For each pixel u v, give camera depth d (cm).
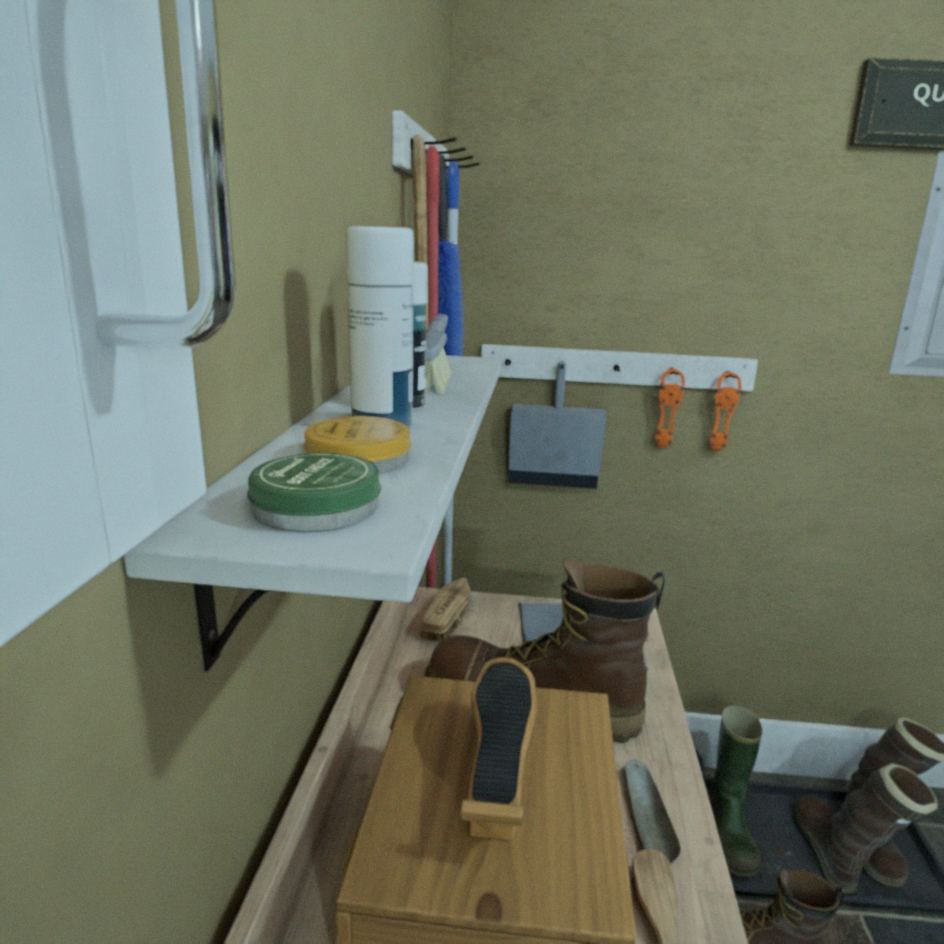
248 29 54.0
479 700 65.9
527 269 166.4
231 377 55.8
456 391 88.0
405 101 111.3
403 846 57.7
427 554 46.0
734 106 149.6
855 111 147.1
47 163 13.8
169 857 50.3
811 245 157.4
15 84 12.7
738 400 171.4
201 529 45.1
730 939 65.3
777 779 204.2
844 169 151.3
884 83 141.5
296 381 70.8
